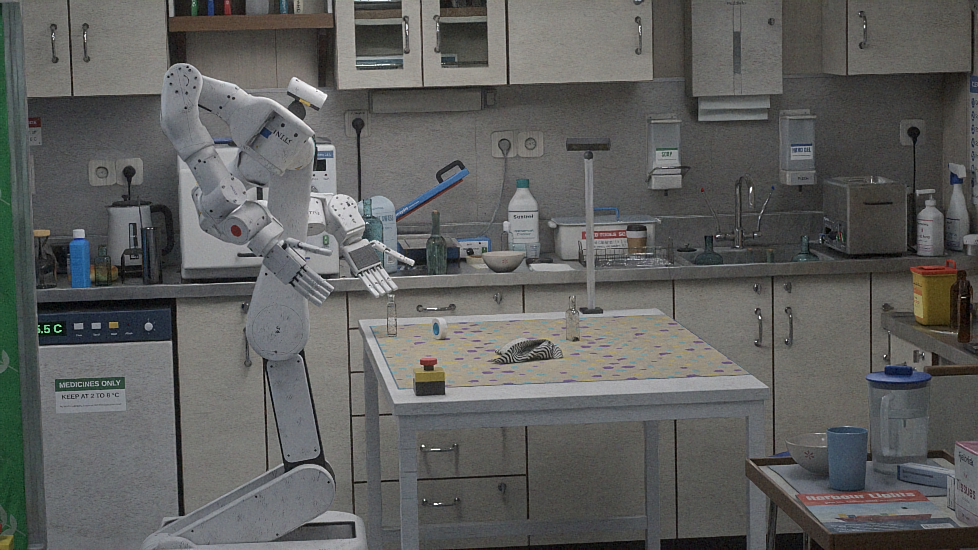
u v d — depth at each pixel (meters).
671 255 7.043
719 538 7.117
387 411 6.903
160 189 7.343
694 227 7.516
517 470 6.965
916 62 7.227
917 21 7.212
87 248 6.800
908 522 3.759
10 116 3.776
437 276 6.844
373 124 7.390
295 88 5.752
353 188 7.407
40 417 3.845
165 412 6.812
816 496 3.952
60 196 7.313
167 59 6.997
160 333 6.784
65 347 6.761
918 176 7.596
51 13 6.935
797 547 7.146
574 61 7.115
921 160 7.590
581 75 7.122
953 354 5.895
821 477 4.129
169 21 7.013
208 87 5.537
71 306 6.895
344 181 7.401
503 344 6.087
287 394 5.845
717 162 7.520
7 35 3.761
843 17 7.228
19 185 3.796
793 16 7.495
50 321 6.746
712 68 7.357
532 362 5.777
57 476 6.801
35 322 3.819
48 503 6.807
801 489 4.030
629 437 6.989
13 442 3.866
